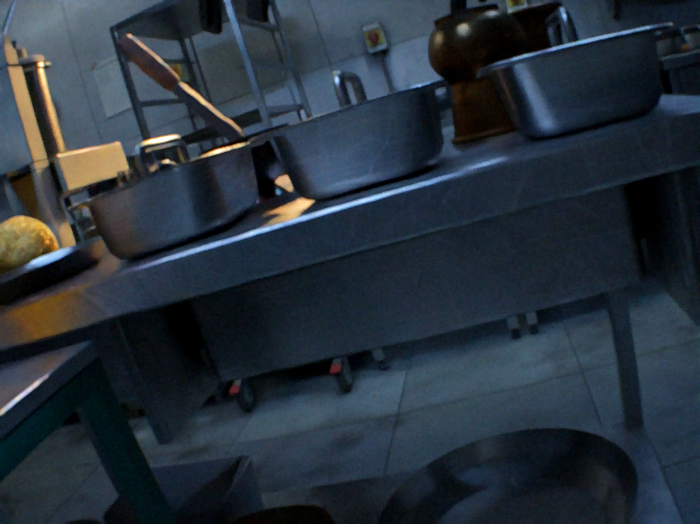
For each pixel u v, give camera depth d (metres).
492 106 0.638
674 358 1.709
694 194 0.438
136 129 3.068
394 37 2.728
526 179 0.433
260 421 2.286
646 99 0.433
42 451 2.600
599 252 0.598
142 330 0.627
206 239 0.527
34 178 0.923
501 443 1.160
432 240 0.626
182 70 2.880
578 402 1.694
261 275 0.489
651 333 1.921
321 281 0.659
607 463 0.997
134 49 0.909
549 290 0.619
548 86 0.441
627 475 0.924
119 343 0.596
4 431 0.390
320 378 2.524
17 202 0.941
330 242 0.472
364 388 2.294
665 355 1.748
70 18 2.959
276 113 2.354
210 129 2.173
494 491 1.110
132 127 3.069
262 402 2.461
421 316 0.651
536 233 0.605
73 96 3.079
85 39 2.979
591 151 0.418
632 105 0.437
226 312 0.689
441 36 0.638
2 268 0.805
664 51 2.130
